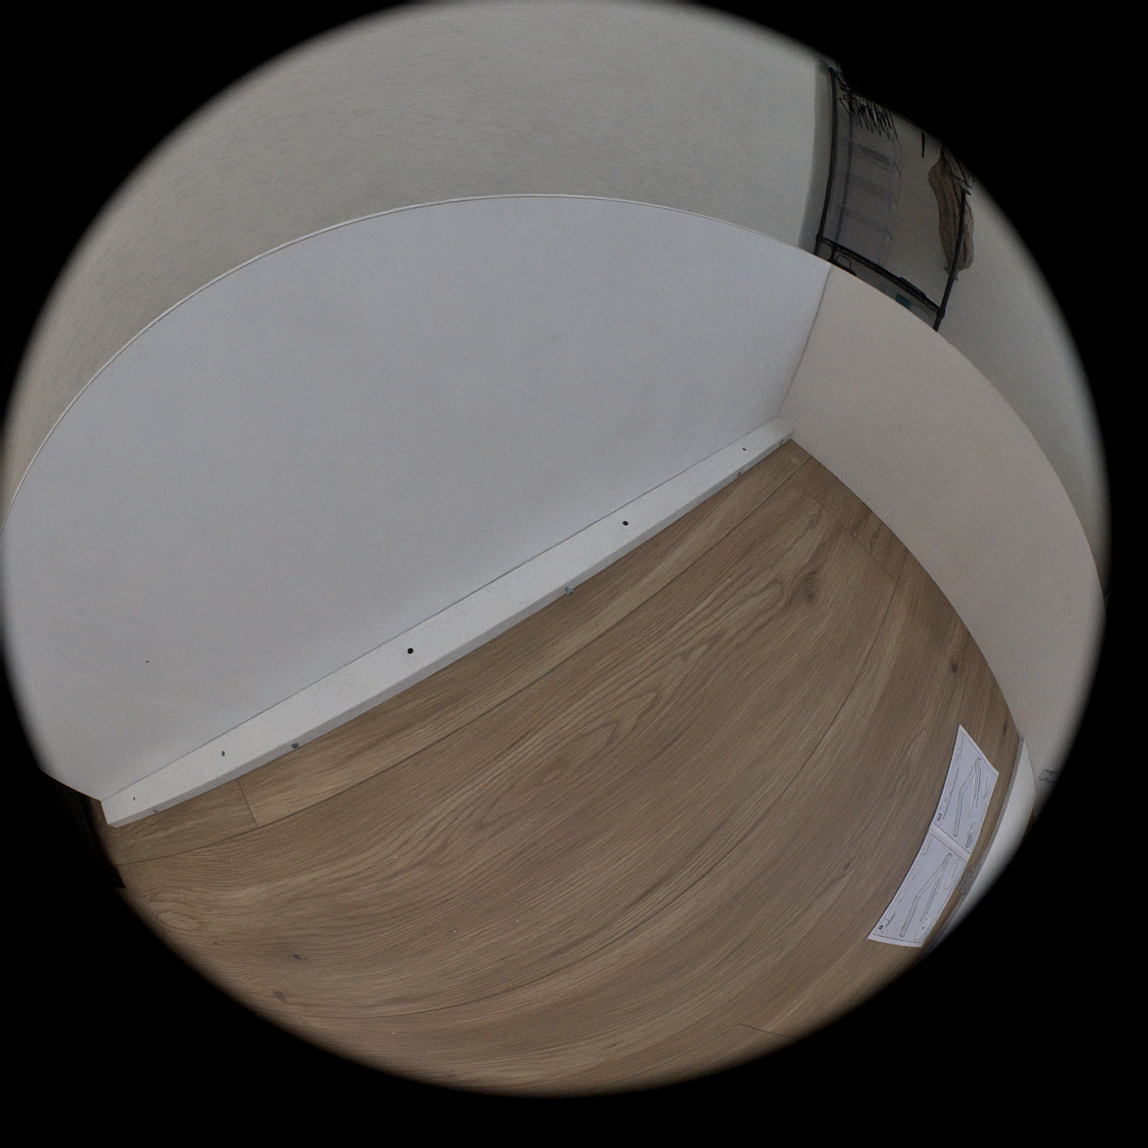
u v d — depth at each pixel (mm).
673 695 388
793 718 360
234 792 261
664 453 484
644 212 198
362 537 272
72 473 63
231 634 229
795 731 350
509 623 422
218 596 202
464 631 398
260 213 151
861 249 1033
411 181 221
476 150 222
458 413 252
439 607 408
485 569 413
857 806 269
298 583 254
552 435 330
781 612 450
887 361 411
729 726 362
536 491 373
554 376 281
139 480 112
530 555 453
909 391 398
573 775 335
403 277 158
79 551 83
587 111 215
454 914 227
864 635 421
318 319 145
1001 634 305
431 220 139
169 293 136
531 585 436
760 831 279
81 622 93
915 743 300
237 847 211
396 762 331
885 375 430
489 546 388
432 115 160
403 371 203
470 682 393
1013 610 271
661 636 432
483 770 335
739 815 296
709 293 305
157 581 152
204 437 137
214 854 187
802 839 260
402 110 139
